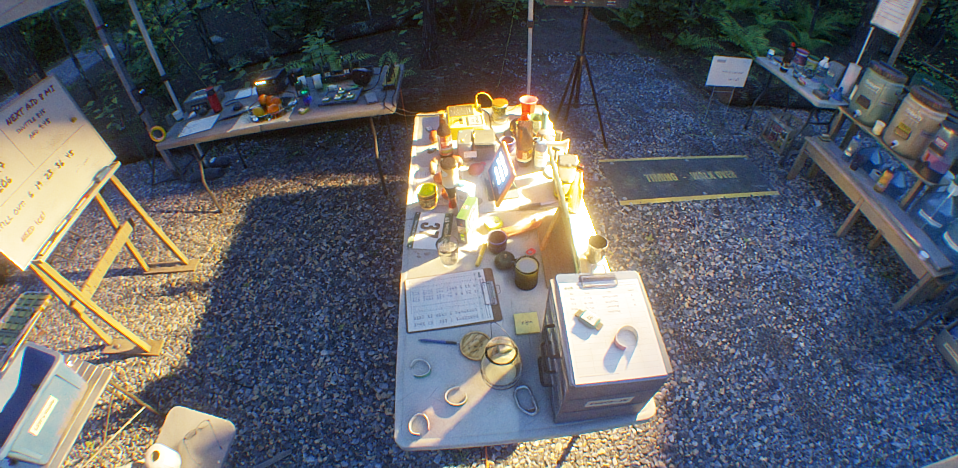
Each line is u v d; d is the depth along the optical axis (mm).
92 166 1698
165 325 2103
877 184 2110
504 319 1281
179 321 2134
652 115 3667
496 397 1094
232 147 3587
